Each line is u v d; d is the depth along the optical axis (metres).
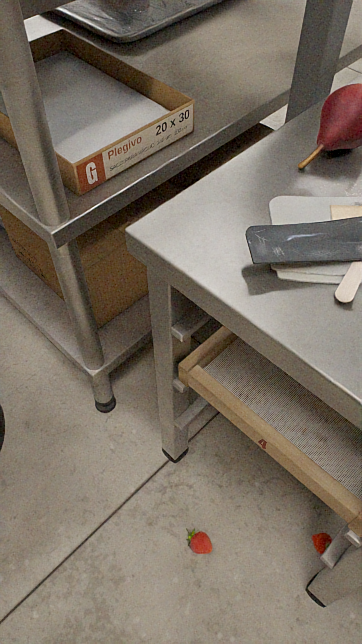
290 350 0.415
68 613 0.823
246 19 0.965
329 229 0.462
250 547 0.882
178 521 0.909
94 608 0.827
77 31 0.937
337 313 0.437
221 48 0.895
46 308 0.988
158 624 0.813
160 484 0.950
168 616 0.820
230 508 0.923
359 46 0.901
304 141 0.590
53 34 0.828
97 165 0.642
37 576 0.856
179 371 0.684
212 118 0.762
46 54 0.840
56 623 0.815
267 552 0.877
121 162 0.670
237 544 0.886
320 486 0.576
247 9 0.991
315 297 0.448
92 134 0.703
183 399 0.788
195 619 0.817
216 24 0.952
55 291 1.001
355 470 0.612
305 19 0.655
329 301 0.445
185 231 0.499
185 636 0.803
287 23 0.954
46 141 0.534
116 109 0.742
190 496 0.936
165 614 0.822
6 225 0.986
